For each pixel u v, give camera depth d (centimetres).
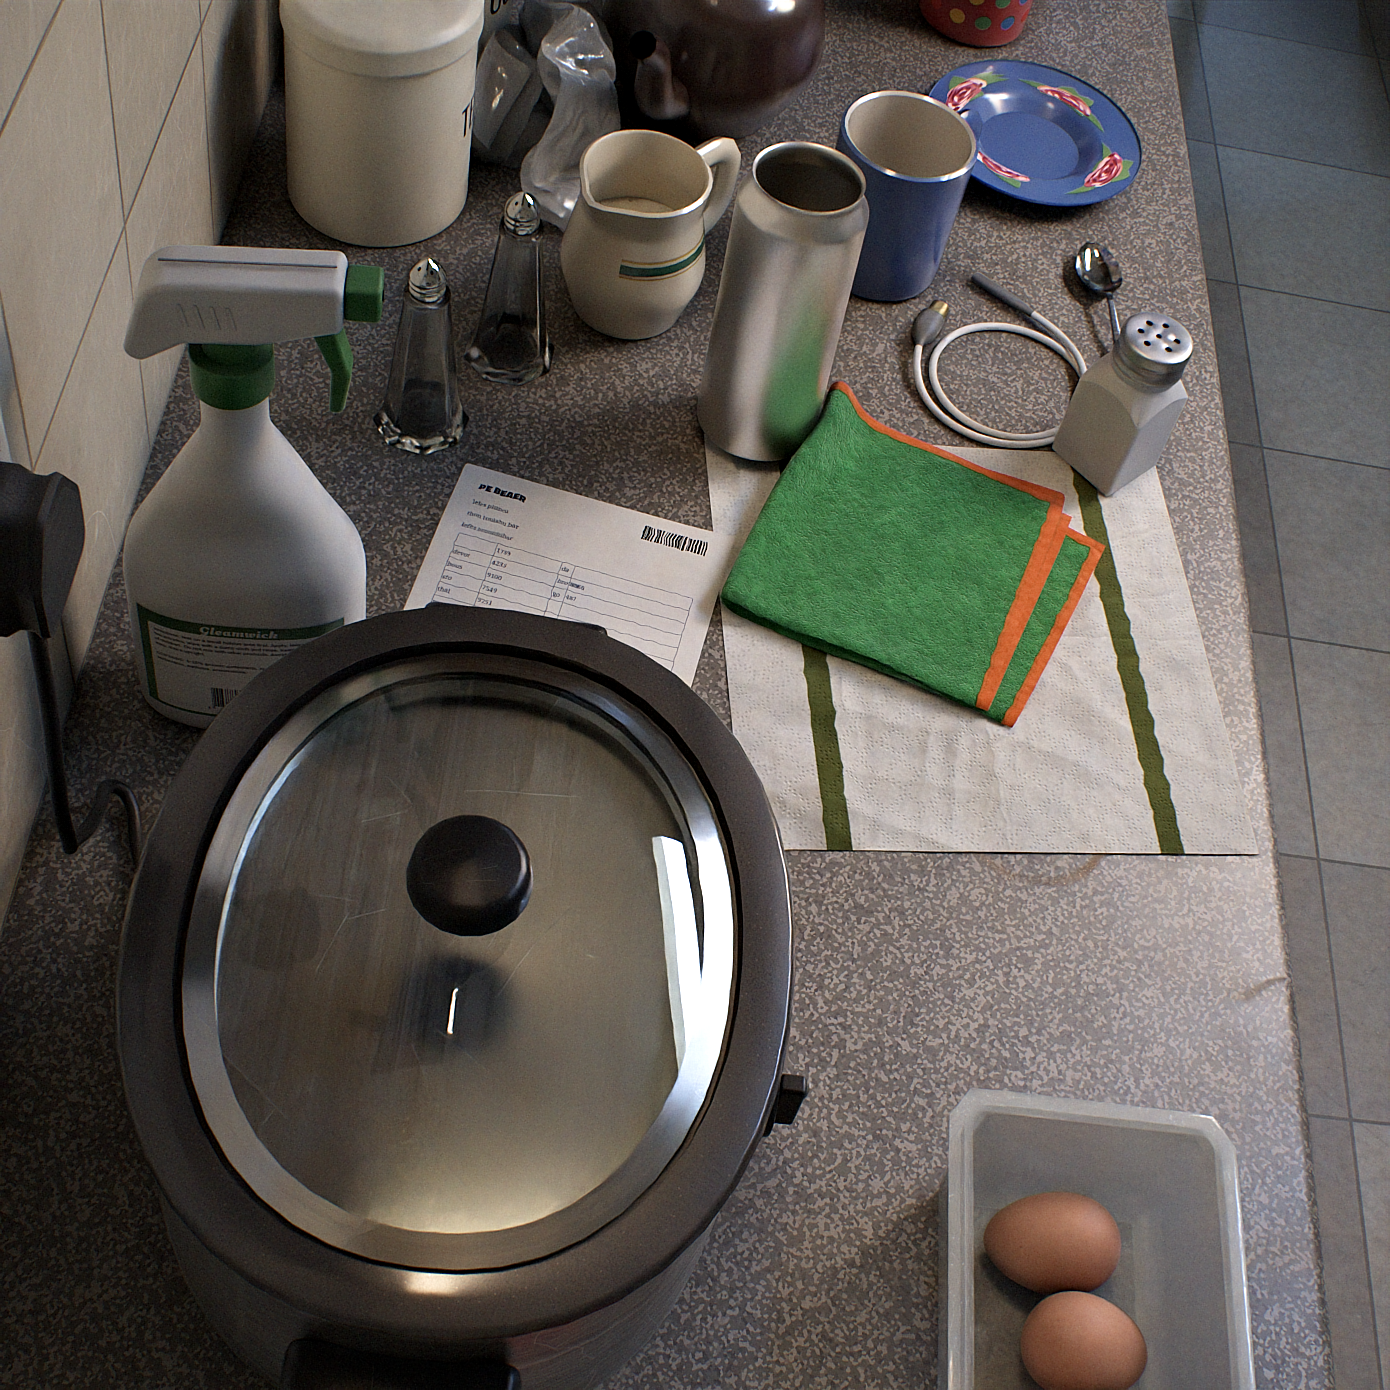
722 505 102.9
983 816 93.9
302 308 70.7
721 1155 64.9
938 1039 86.8
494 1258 62.0
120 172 84.6
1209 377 114.6
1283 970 91.6
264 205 111.1
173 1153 62.0
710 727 74.8
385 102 101.9
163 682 87.4
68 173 76.5
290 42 101.8
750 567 99.1
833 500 103.2
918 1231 81.5
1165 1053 88.1
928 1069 85.9
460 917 63.7
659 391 107.1
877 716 96.5
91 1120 78.8
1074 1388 75.1
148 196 90.4
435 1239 61.9
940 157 112.3
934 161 112.9
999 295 115.1
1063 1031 88.0
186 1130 62.6
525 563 98.7
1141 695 99.8
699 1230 63.5
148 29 85.4
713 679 96.4
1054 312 115.8
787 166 96.7
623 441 104.6
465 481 101.3
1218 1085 87.5
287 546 80.6
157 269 70.2
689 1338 77.4
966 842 92.9
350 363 74.5
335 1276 60.6
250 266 70.5
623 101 121.2
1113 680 100.0
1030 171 122.3
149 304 70.3
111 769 88.4
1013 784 95.3
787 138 121.4
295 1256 60.7
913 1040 86.6
